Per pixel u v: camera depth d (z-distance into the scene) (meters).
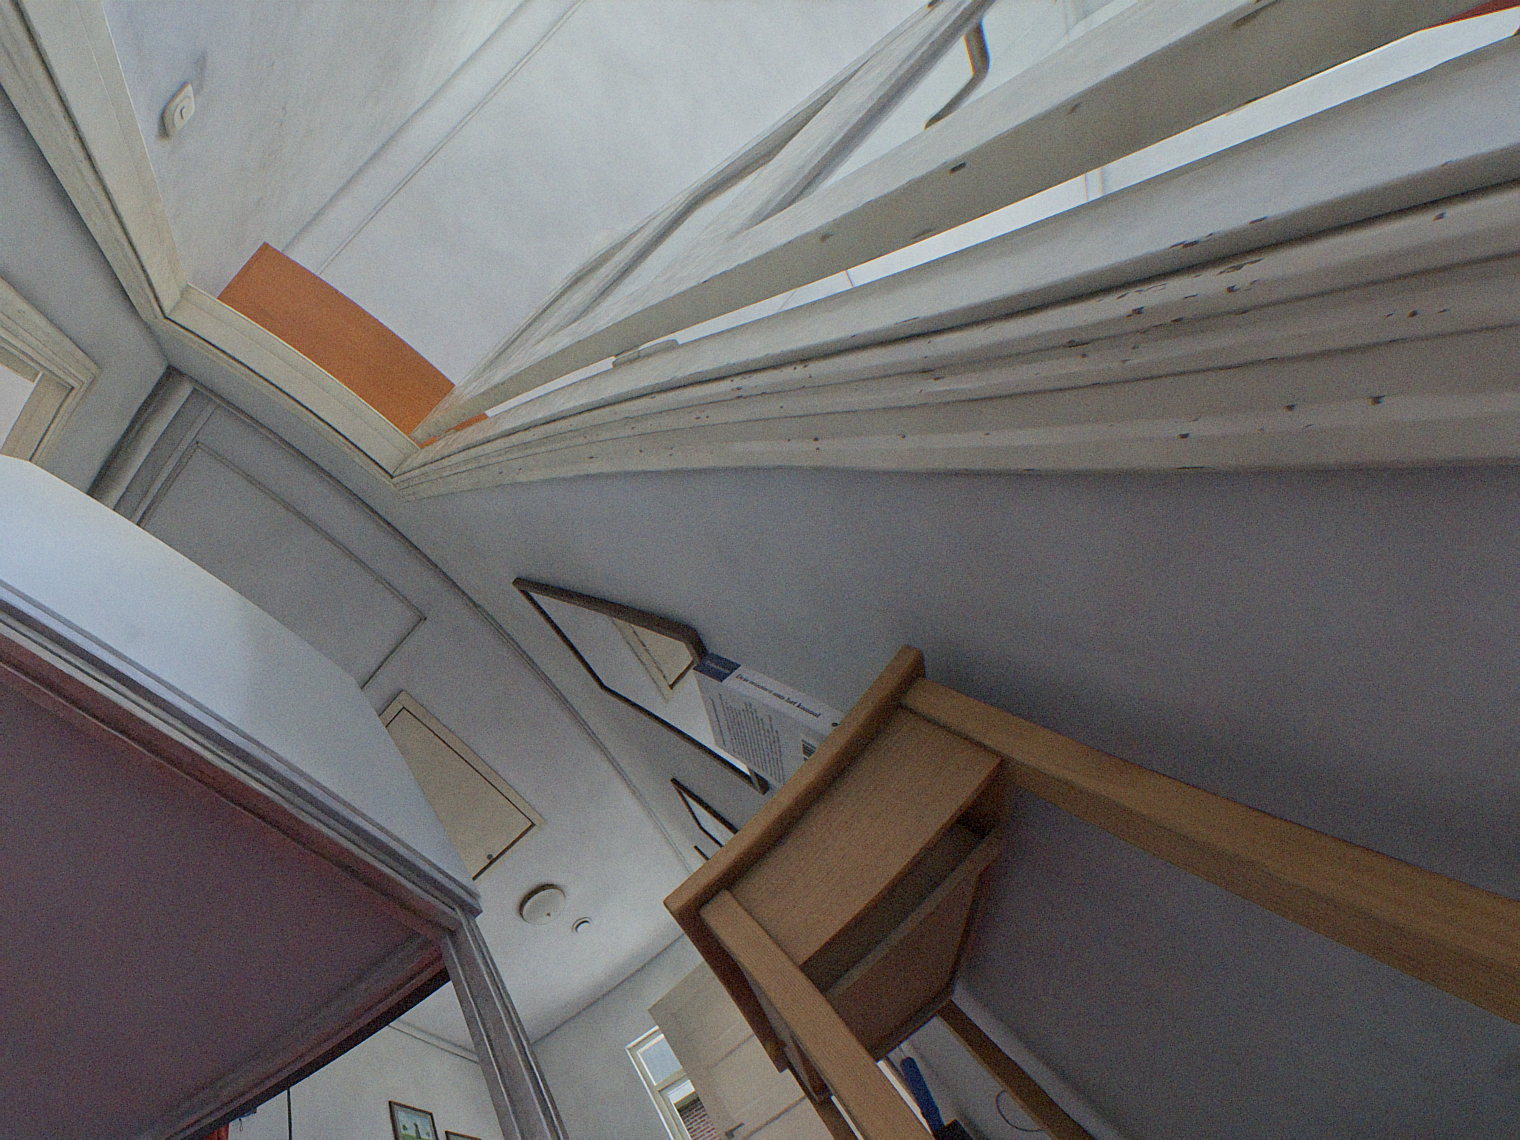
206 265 0.954
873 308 0.098
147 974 0.594
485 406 0.722
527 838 2.762
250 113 0.480
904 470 0.135
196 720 0.414
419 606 2.070
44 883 0.515
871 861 0.233
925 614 0.199
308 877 0.507
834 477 0.199
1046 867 0.176
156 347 1.239
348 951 0.569
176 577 0.833
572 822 2.711
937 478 0.125
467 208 1.046
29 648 0.340
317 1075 2.801
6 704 0.402
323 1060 0.660
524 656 2.022
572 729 2.379
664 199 0.850
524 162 0.881
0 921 0.549
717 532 0.390
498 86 0.690
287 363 1.017
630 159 0.779
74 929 0.553
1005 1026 0.299
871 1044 0.419
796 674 0.445
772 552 0.333
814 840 0.284
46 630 0.368
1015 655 0.138
